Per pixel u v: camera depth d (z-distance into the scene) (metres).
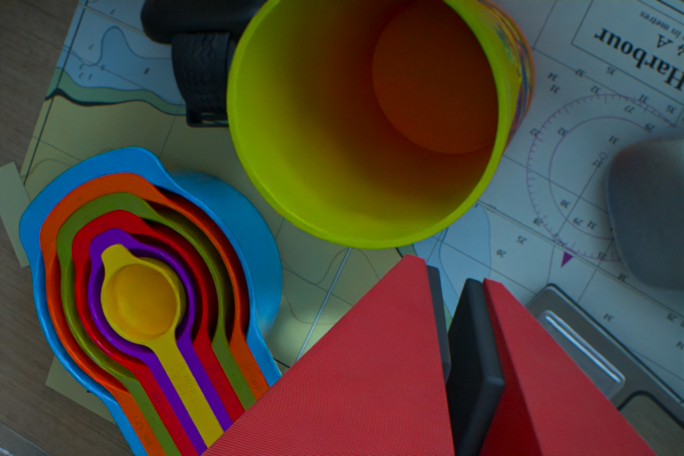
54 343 0.472
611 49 0.388
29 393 0.545
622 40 0.385
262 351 0.436
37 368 0.538
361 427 0.078
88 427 0.540
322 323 0.475
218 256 0.439
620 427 0.093
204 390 0.452
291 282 0.473
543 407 0.092
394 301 0.110
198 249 0.430
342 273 0.463
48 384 0.539
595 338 0.425
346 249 0.458
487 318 0.118
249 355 0.439
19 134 0.494
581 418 0.093
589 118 0.401
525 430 0.090
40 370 0.538
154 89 0.462
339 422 0.078
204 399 0.453
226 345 0.441
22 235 0.457
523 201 0.423
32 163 0.497
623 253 0.406
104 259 0.446
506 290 0.128
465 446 0.106
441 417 0.084
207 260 0.430
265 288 0.443
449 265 0.445
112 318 0.456
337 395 0.082
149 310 0.461
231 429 0.072
